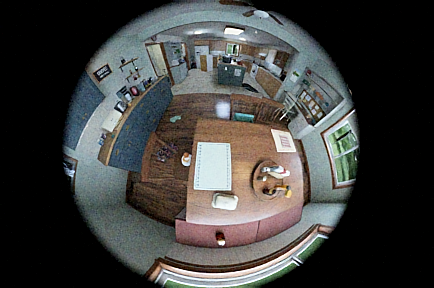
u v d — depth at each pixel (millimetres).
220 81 2519
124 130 748
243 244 443
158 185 1170
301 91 1116
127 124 791
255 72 2809
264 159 620
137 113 962
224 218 432
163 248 300
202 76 3106
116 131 607
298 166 563
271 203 449
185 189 1173
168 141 1548
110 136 579
